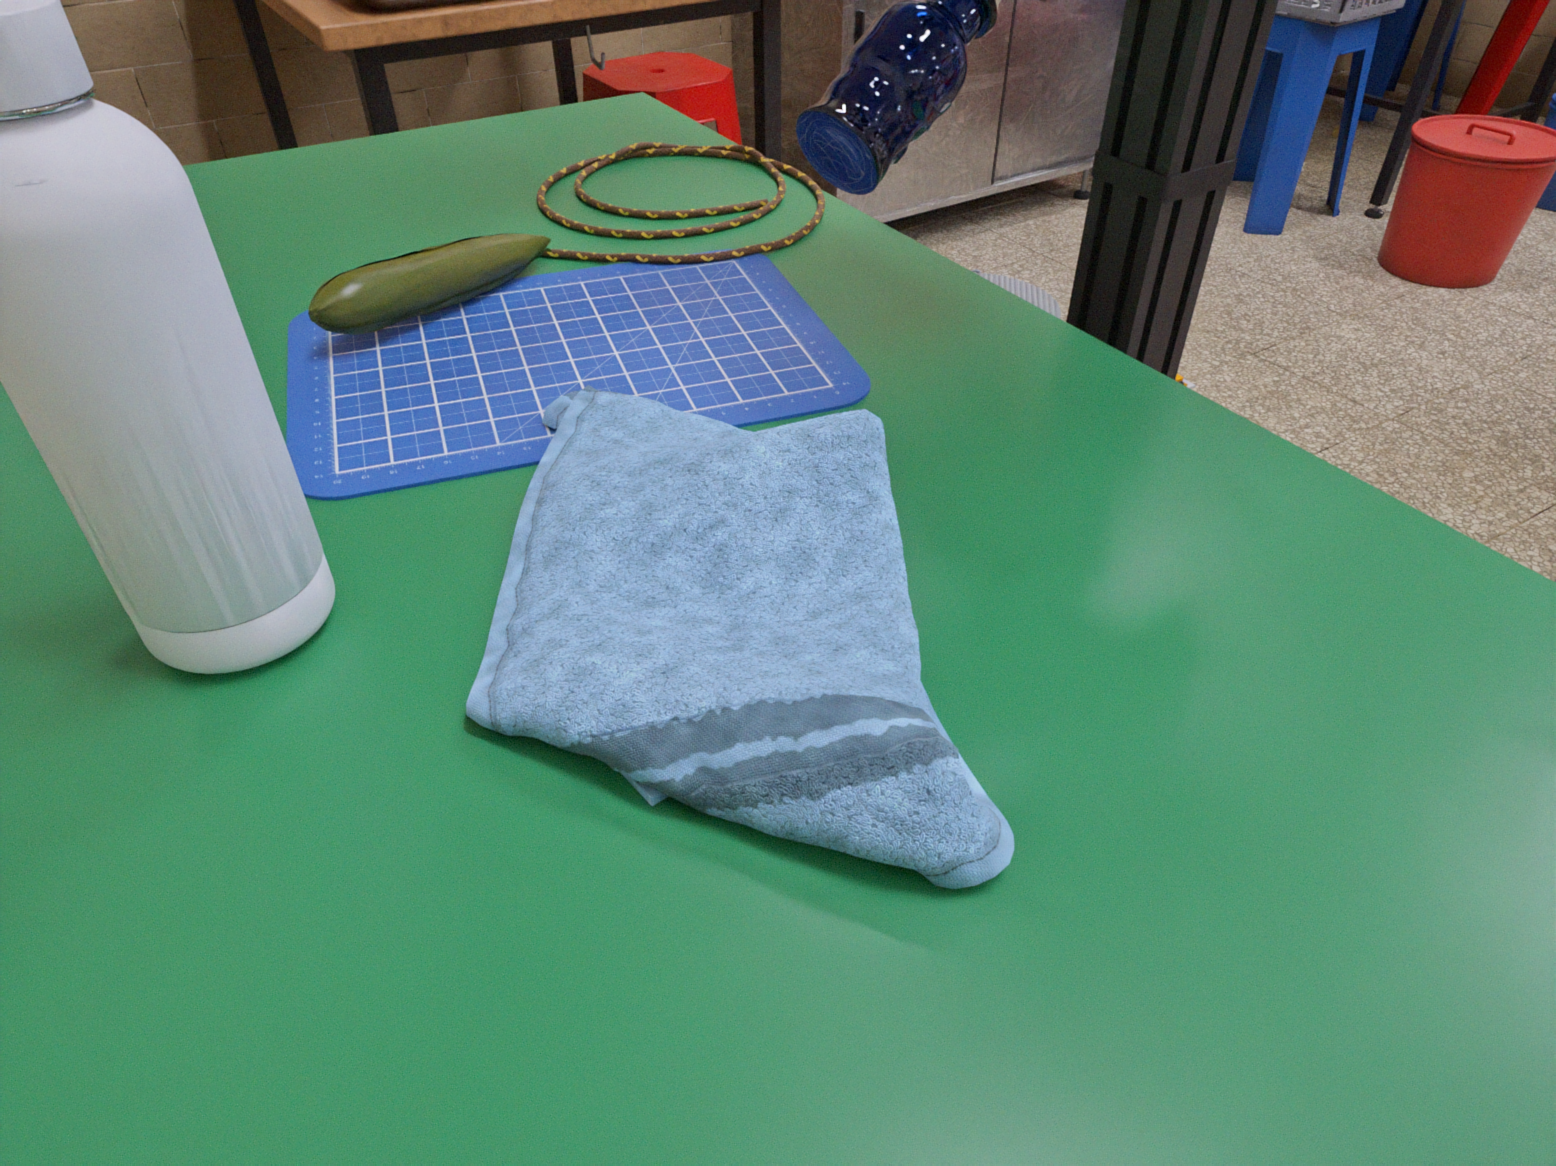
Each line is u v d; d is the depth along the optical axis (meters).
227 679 0.402
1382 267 2.476
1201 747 0.373
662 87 2.029
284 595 0.392
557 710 0.358
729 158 0.861
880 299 0.656
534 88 2.313
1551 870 0.334
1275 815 0.350
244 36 1.912
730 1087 0.282
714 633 0.391
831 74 2.215
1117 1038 0.292
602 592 0.419
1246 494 0.492
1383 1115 0.276
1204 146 0.656
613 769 0.355
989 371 0.585
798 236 0.726
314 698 0.394
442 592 0.441
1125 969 0.308
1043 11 2.407
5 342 0.310
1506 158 2.183
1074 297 0.755
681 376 0.578
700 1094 0.281
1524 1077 0.284
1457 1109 0.278
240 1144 0.272
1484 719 0.383
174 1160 0.270
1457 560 0.453
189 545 0.359
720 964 0.309
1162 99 0.645
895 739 0.323
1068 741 0.375
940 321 0.632
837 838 0.324
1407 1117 0.276
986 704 0.389
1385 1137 0.272
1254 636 0.417
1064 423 0.542
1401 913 0.322
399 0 1.257
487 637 0.419
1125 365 0.588
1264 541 0.464
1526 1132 0.273
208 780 0.364
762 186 0.812
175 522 0.353
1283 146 2.530
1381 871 0.333
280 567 0.386
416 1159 0.269
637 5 1.380
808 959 0.311
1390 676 0.400
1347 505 0.484
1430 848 0.340
